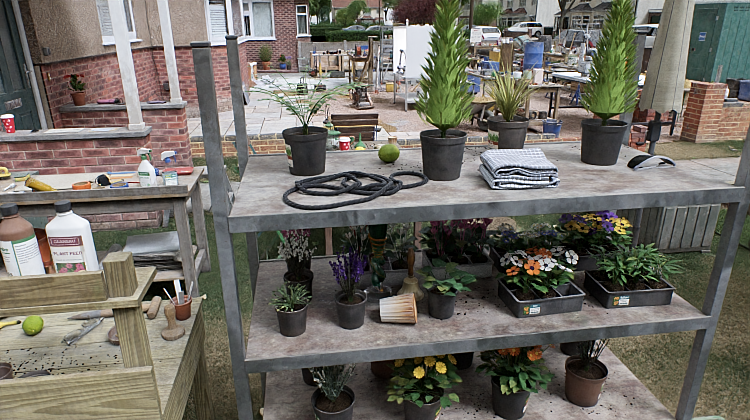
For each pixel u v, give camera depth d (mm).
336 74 17167
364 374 1782
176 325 1578
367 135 4675
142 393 1209
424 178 1364
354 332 1363
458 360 1781
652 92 3280
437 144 1319
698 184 1322
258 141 6832
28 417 1187
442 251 1716
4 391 1155
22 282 1075
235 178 6101
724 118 7730
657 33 3237
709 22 12209
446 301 1392
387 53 15043
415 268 1714
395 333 1357
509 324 1393
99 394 1193
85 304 1110
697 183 1330
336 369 1422
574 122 9359
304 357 1265
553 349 1909
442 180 1362
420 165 1517
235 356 1242
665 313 1440
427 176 1381
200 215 3650
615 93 1432
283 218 1130
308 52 19916
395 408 1624
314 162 1406
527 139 7383
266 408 1628
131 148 4366
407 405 1507
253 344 1316
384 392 1694
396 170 1468
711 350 2859
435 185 1331
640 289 1461
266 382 1746
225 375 2683
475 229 1645
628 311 1451
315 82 15963
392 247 1582
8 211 1092
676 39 3137
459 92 1263
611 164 1498
